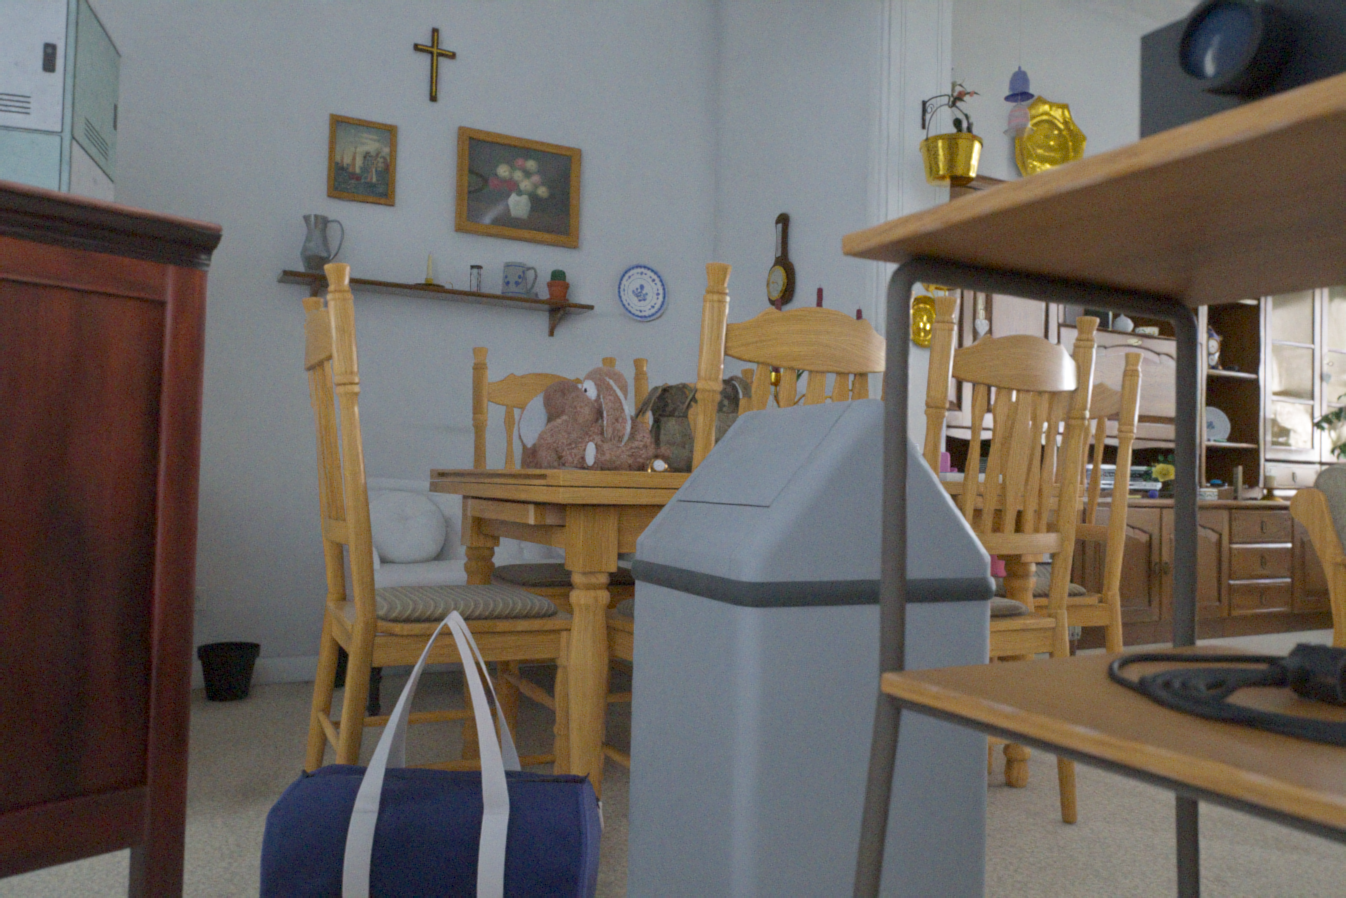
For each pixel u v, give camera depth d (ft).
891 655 2.290
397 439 12.305
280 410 11.672
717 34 14.579
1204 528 16.818
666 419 8.212
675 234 14.195
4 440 2.616
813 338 6.115
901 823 4.058
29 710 2.657
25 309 2.652
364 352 12.135
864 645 4.001
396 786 5.256
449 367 12.626
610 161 13.732
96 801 2.751
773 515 3.912
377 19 12.273
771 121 13.275
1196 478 2.809
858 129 11.669
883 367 6.452
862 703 3.991
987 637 4.269
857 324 6.293
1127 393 9.206
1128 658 2.435
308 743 7.388
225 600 11.363
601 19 13.703
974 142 10.770
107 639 2.800
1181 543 2.805
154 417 2.895
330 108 11.993
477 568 8.416
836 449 3.994
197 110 11.308
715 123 14.538
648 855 4.512
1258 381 18.498
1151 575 16.133
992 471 6.993
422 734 9.452
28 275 2.632
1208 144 1.577
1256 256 2.279
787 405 6.110
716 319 5.876
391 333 12.291
